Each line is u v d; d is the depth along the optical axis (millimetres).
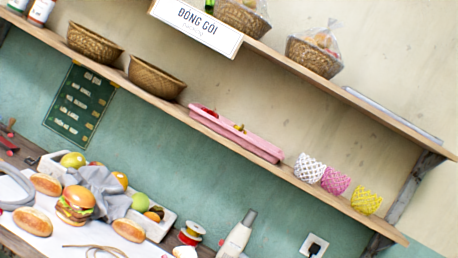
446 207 1743
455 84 1719
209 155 1798
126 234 1473
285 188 1783
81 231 1369
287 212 1787
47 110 1836
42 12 1669
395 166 1750
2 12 1582
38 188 1444
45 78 1830
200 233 1740
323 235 1781
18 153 1654
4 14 1582
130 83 1589
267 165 1541
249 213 1705
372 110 1508
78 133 1827
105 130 1822
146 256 1449
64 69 1823
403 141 1743
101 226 1475
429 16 1714
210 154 1797
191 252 1555
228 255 1693
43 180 1455
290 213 1786
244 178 1792
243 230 1694
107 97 1811
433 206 1746
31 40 1827
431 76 1724
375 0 1726
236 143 1581
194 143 1800
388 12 1724
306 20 1748
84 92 1817
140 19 1792
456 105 1722
